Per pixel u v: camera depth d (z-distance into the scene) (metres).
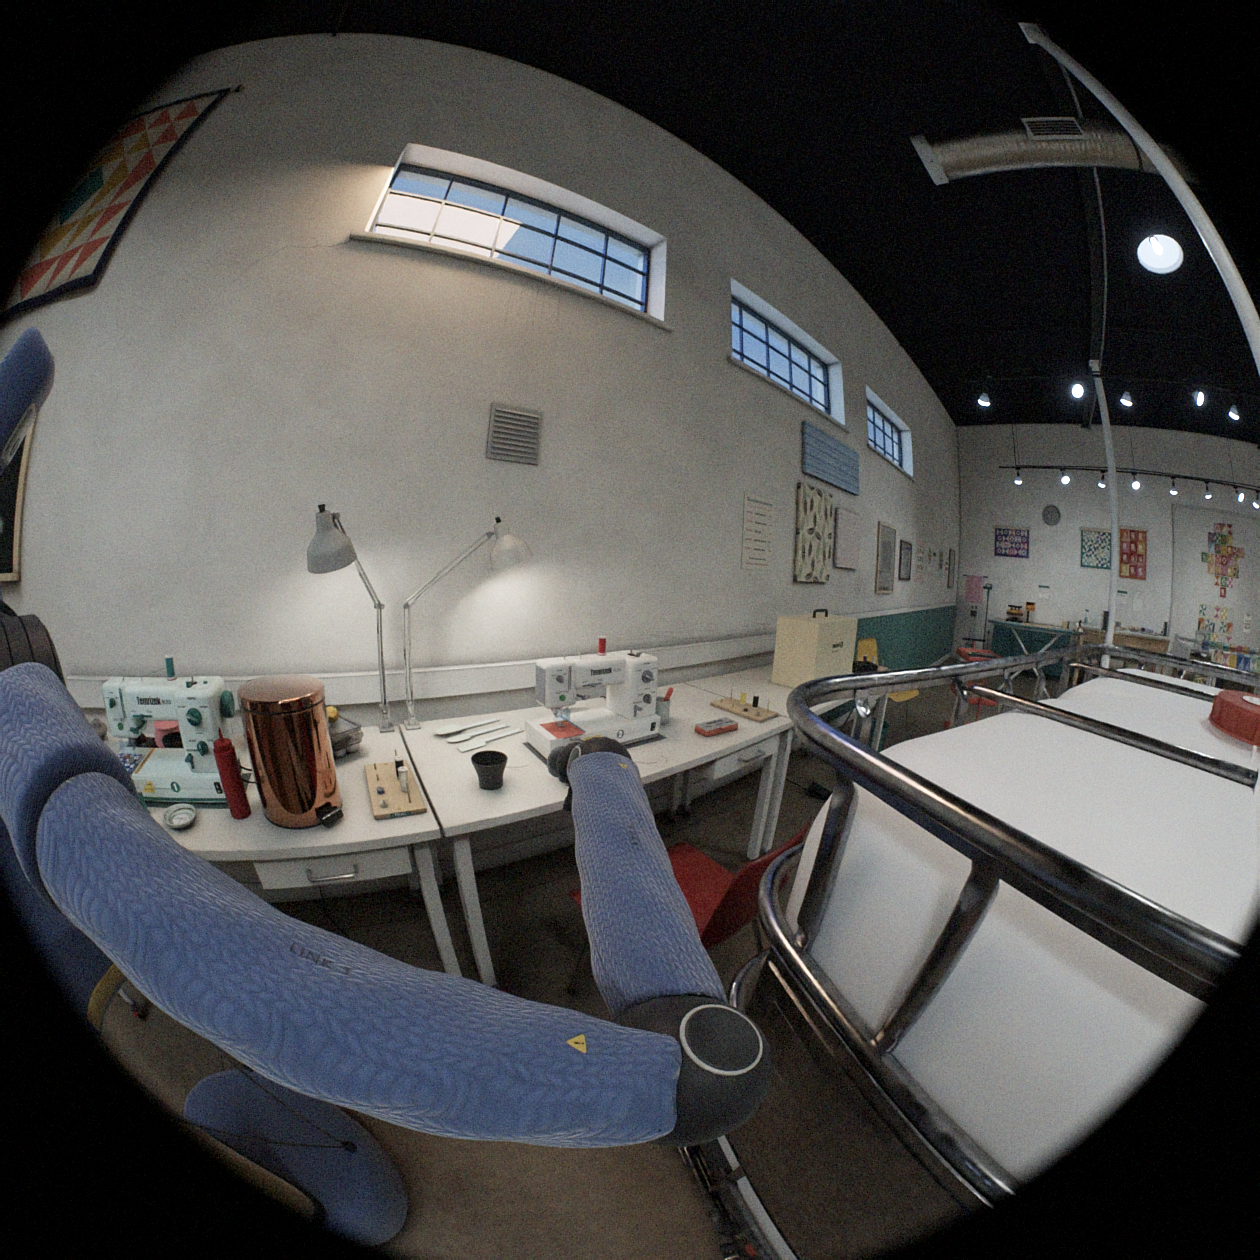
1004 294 2.437
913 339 3.886
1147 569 3.371
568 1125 0.094
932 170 1.017
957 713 0.511
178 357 0.675
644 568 1.941
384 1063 0.086
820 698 0.447
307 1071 0.062
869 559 3.505
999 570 5.708
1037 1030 0.074
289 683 0.705
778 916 0.349
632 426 1.825
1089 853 0.136
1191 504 2.471
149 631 0.743
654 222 1.761
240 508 0.939
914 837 0.259
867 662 2.334
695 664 2.206
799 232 2.632
